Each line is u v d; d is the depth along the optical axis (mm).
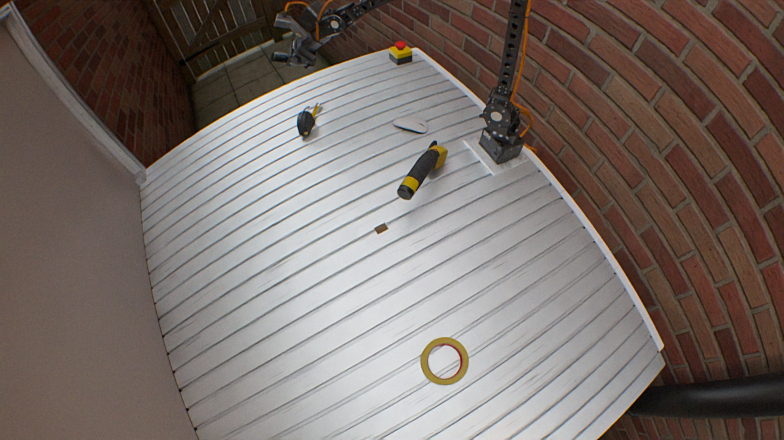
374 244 753
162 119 1324
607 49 457
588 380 660
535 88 749
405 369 672
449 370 672
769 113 182
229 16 1860
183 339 683
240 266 738
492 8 652
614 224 768
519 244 769
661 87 398
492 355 680
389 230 764
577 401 647
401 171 815
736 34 147
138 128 974
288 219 774
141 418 460
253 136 868
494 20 684
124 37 849
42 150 316
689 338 635
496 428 635
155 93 1282
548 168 913
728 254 430
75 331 368
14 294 222
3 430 124
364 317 704
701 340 590
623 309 710
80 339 375
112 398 404
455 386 662
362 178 815
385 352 683
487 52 812
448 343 664
